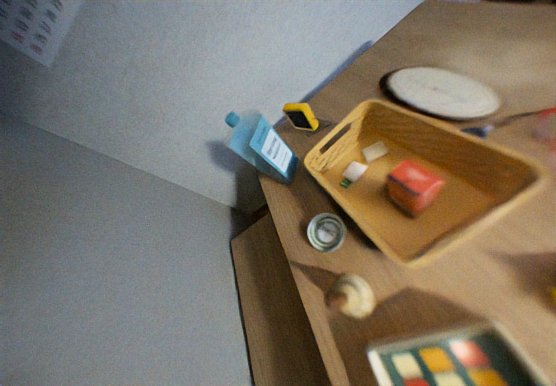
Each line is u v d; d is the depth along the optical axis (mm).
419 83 431
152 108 713
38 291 437
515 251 266
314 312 389
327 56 783
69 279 489
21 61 518
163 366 540
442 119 392
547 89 314
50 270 472
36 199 529
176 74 658
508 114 331
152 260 689
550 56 329
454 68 419
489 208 274
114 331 501
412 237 340
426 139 340
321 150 551
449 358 259
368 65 575
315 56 767
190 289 743
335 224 427
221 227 1134
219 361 672
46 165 596
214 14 575
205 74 687
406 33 538
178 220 898
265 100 839
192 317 686
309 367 592
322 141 439
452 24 464
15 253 443
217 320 759
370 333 323
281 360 648
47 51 518
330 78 863
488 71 377
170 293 673
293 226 503
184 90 703
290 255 474
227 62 681
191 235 908
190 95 723
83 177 664
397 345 263
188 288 739
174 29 570
